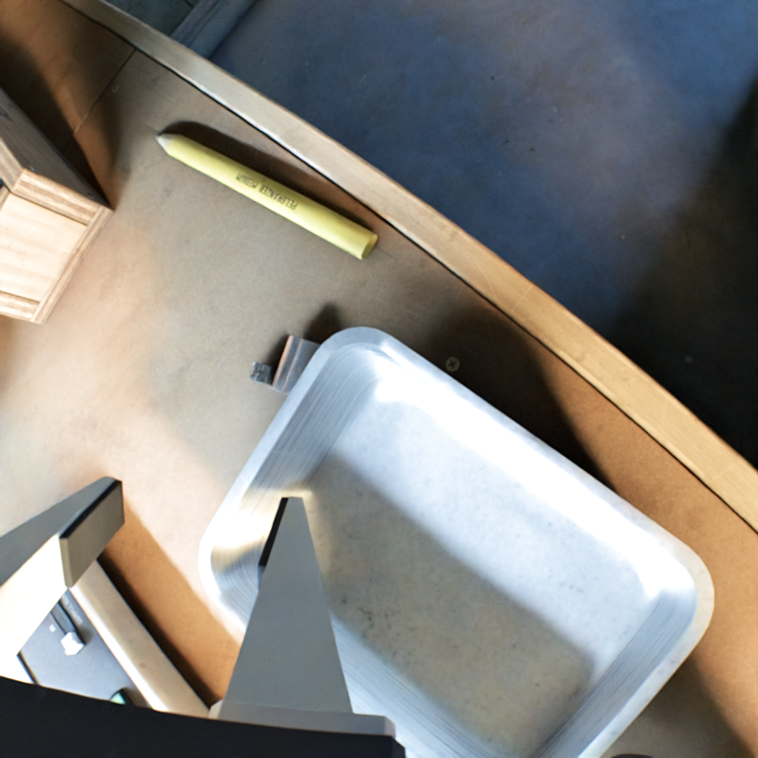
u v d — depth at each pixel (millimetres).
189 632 311
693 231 1059
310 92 1417
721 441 229
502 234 1200
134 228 359
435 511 269
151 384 338
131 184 366
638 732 224
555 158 1175
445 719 249
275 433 256
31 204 317
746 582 216
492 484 261
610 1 1161
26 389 382
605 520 229
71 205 339
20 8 471
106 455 346
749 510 220
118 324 354
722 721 211
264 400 309
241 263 324
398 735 229
